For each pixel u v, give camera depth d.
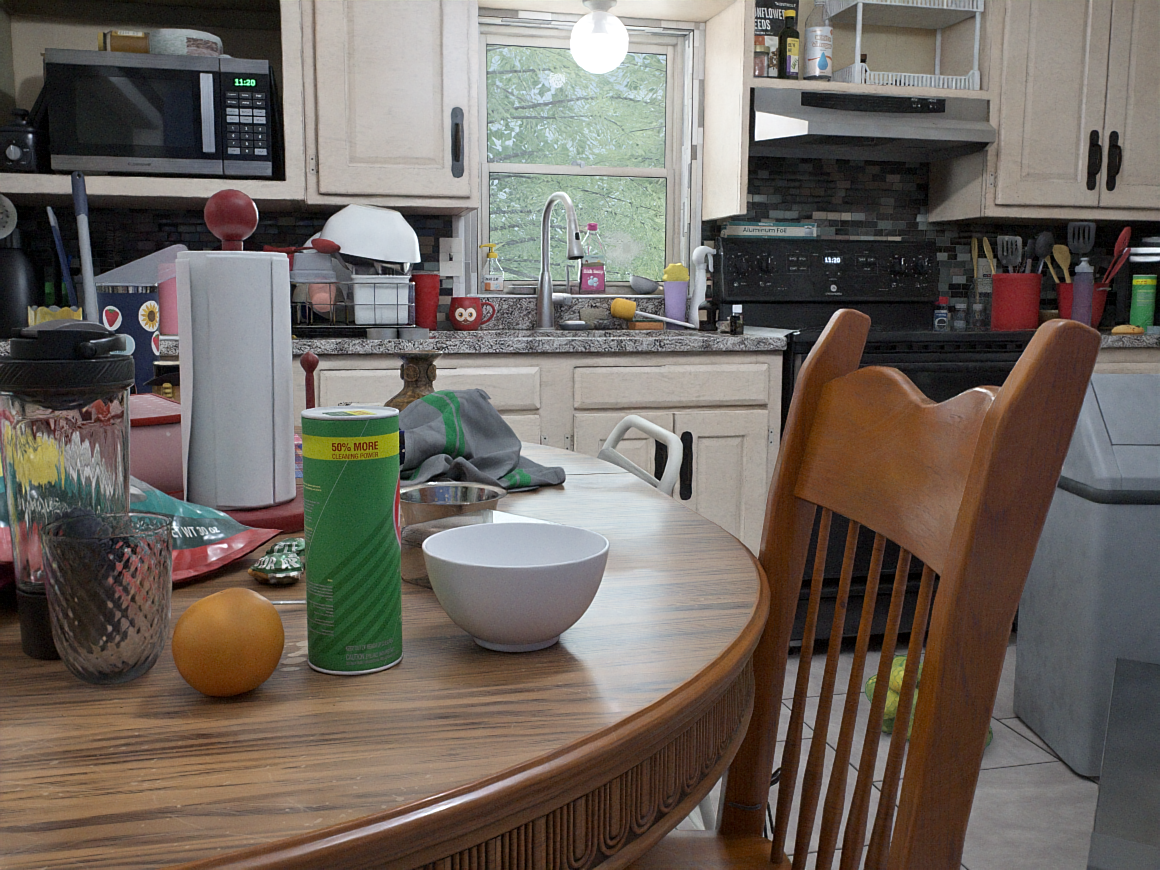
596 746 0.624
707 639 0.803
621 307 3.265
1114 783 1.538
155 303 1.834
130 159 2.579
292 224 3.109
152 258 2.564
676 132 3.429
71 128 2.541
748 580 0.967
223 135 2.623
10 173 2.514
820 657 2.978
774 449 2.892
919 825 0.709
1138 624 2.180
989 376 2.931
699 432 2.814
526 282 3.381
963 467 0.779
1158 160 3.372
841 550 2.891
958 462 0.791
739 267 3.322
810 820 1.000
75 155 2.551
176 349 2.478
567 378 2.732
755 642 0.827
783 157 3.436
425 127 2.832
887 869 0.731
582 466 1.587
